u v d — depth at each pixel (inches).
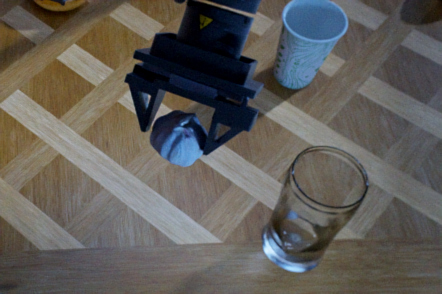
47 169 35.67
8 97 38.32
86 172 35.59
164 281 32.27
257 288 32.14
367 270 32.75
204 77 22.73
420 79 39.24
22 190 34.95
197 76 22.80
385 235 33.78
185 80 23.04
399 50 40.44
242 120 22.54
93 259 32.85
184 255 33.02
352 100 38.38
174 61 23.12
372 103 38.27
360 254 33.19
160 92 24.75
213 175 35.56
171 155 24.29
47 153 36.23
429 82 39.12
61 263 32.72
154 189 35.05
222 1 22.46
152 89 24.36
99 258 32.88
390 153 36.44
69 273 32.44
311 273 32.61
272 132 37.12
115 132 37.03
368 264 32.92
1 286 32.06
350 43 40.74
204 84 23.00
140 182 35.28
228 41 22.81
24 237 33.47
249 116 22.45
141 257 32.93
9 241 33.35
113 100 38.26
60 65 39.67
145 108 25.10
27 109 37.86
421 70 39.60
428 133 37.17
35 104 38.06
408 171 35.83
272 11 42.20
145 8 42.30
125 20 41.72
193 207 34.49
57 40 40.76
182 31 23.40
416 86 38.95
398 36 41.05
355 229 33.93
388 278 32.55
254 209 34.46
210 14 22.64
